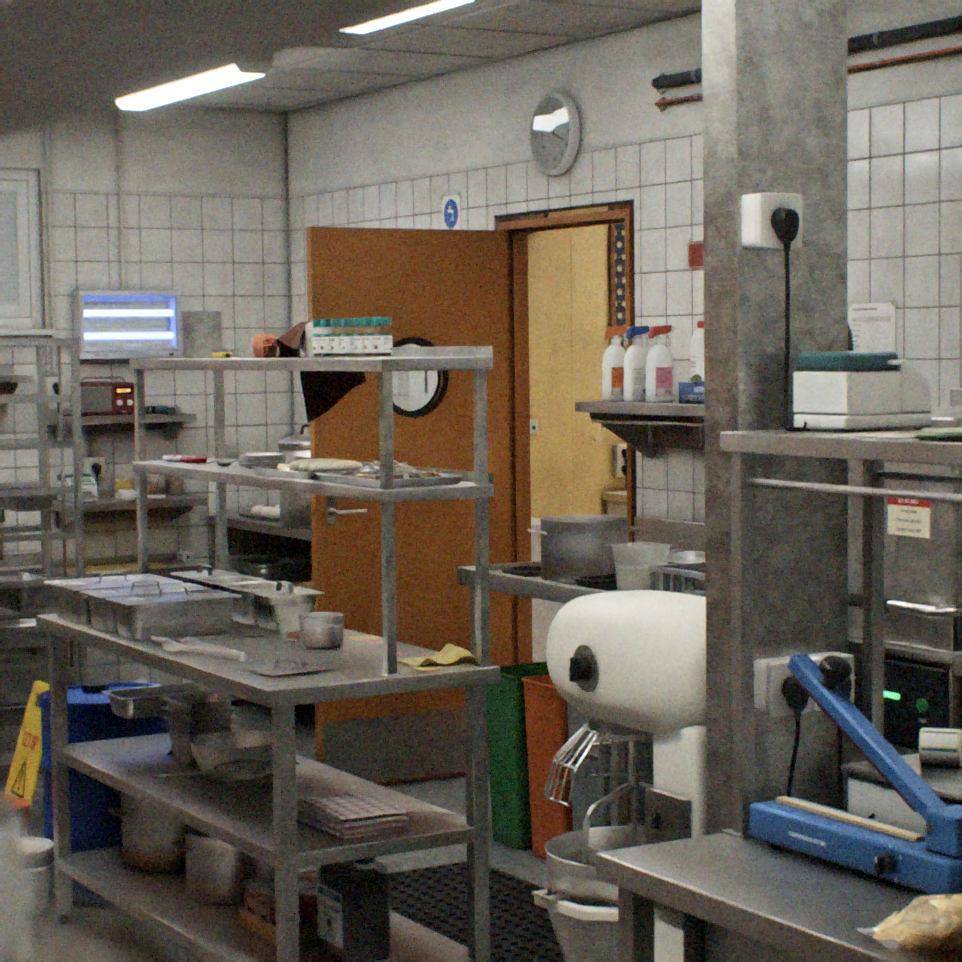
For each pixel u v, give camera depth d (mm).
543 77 7801
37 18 436
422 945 5103
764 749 3283
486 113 8168
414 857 6805
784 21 3229
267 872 5524
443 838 4910
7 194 9103
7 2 416
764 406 3248
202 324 5964
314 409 5753
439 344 7934
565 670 3638
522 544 8206
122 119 9318
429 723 7996
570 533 6584
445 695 8027
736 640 3199
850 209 6339
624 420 6997
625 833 3873
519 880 6462
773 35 3220
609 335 7129
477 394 4901
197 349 5969
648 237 7256
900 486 5156
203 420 9583
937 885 2812
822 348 3301
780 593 3283
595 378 10665
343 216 9254
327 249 7674
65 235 9206
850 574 5333
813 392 3159
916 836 2902
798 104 3251
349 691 4746
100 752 5934
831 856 3000
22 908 406
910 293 6128
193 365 5701
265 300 9710
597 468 10700
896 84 6147
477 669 4916
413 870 6601
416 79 8594
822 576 3325
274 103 9420
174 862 5826
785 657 3286
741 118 3197
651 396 6909
